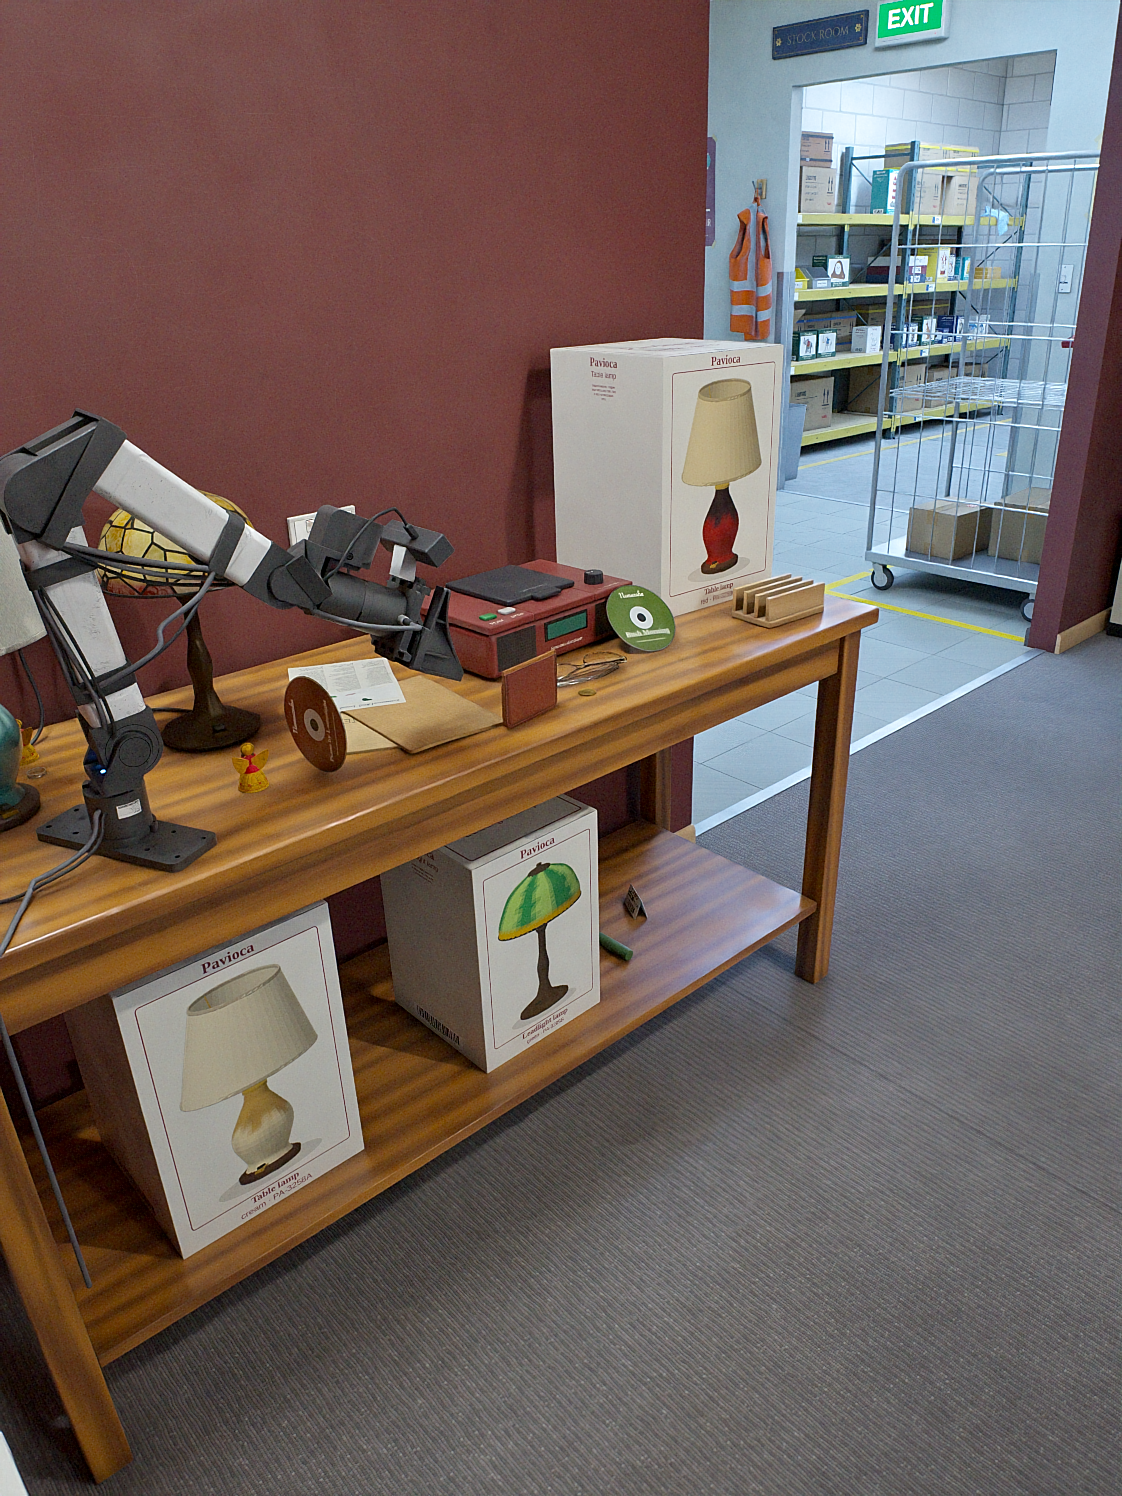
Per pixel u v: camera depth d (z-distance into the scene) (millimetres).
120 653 1040
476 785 1278
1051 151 4510
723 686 1597
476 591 1595
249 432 1512
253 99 1373
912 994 2031
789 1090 1811
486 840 1522
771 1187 1623
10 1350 1399
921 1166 1648
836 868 1985
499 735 1348
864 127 7437
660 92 1812
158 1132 1227
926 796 2754
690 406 1631
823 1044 1913
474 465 1793
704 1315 1427
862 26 4931
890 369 7717
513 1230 1566
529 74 1633
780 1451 1254
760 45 5383
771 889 2038
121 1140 1366
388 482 1691
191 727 1346
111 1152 1457
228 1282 1290
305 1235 1355
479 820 1341
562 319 1822
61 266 1284
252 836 1131
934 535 4201
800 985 2069
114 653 1035
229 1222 1343
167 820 1169
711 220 5946
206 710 1355
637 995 1761
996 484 6250
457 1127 1505
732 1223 1564
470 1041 1610
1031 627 3707
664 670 1536
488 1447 1271
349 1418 1308
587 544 1832
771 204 5631
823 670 1769
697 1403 1314
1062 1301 1420
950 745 3027
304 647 1680
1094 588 3744
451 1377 1356
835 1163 1661
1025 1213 1556
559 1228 1567
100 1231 1351
